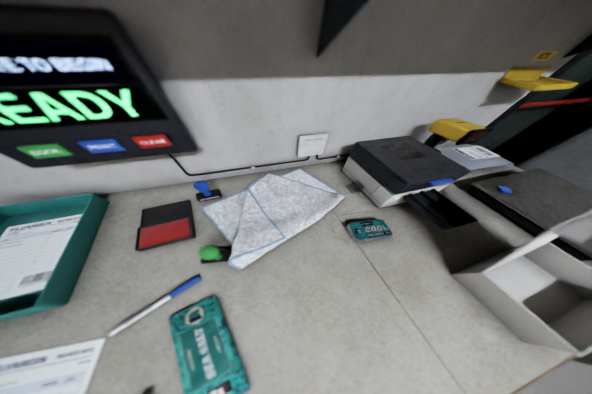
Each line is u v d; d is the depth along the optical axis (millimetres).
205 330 255
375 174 413
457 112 531
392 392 227
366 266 342
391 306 296
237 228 387
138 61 203
